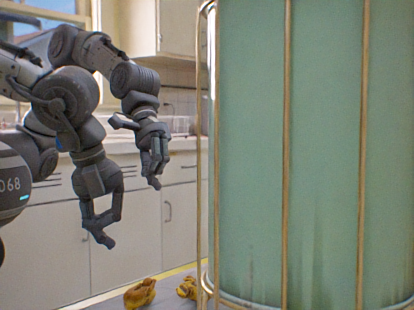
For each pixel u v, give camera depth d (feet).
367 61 1.181
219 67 1.388
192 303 2.024
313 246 1.250
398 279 1.317
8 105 7.701
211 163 1.471
